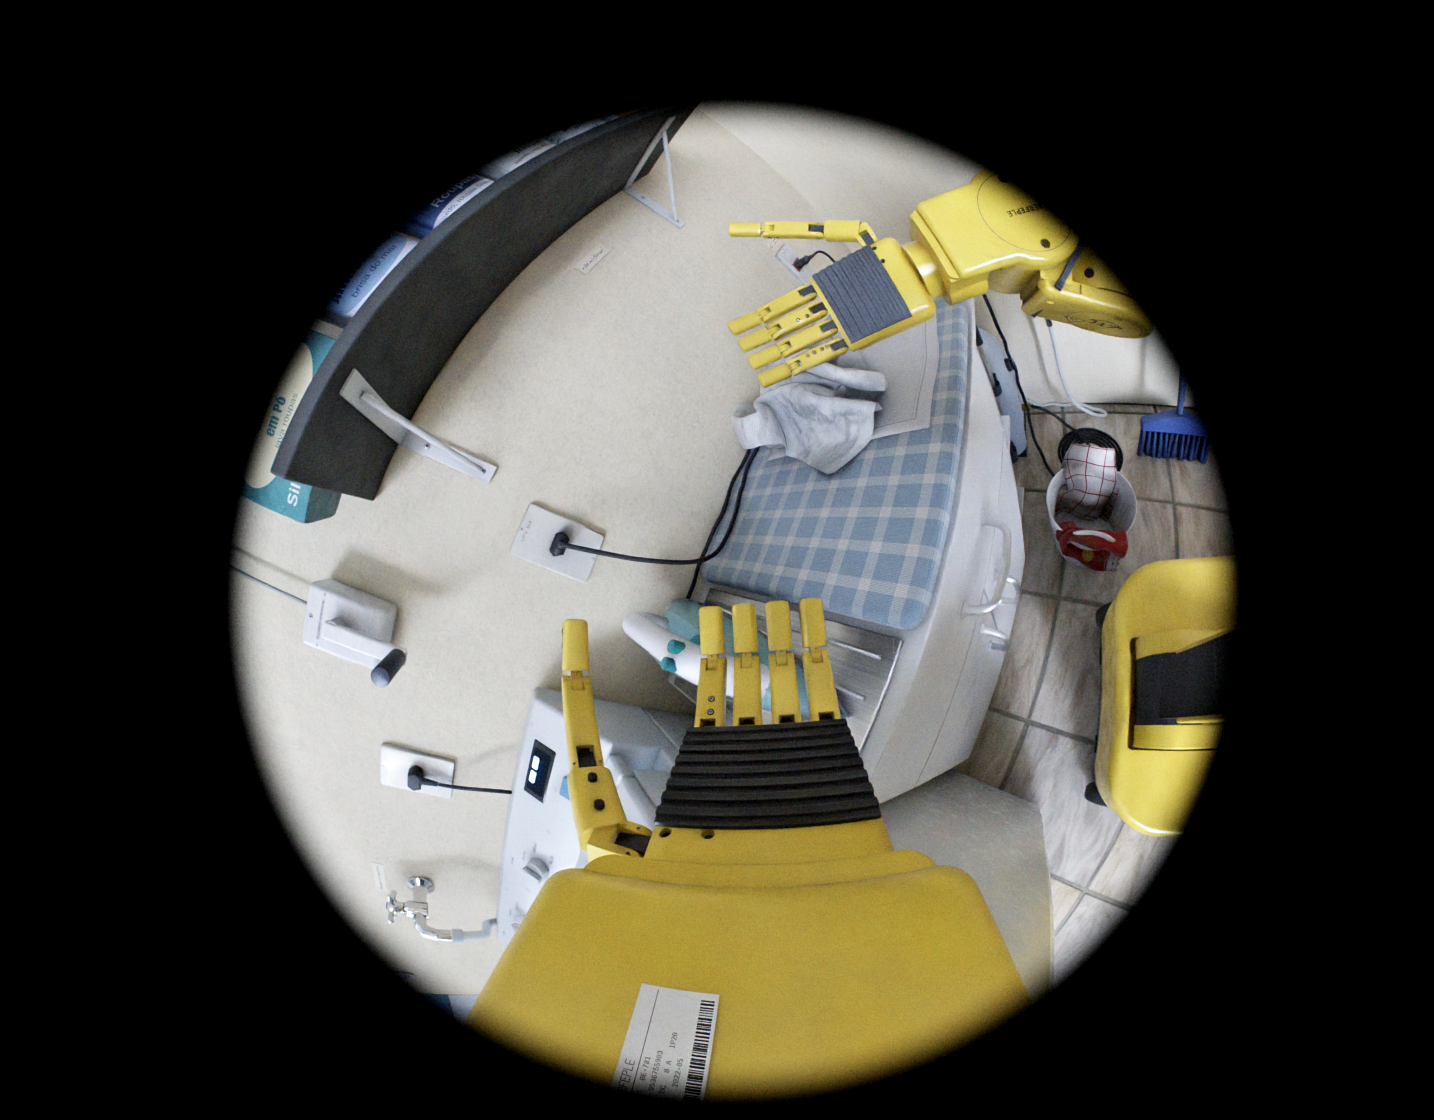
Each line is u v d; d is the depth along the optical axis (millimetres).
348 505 228
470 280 185
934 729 364
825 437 388
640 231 341
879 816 83
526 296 291
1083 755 519
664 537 506
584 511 425
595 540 434
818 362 239
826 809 87
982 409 321
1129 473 541
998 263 100
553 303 317
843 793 93
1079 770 512
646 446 458
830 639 329
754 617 190
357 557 247
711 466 530
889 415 331
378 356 135
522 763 365
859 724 278
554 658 434
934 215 98
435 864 323
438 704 336
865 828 80
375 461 217
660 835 89
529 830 354
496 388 313
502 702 394
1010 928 148
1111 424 586
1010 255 91
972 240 98
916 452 292
